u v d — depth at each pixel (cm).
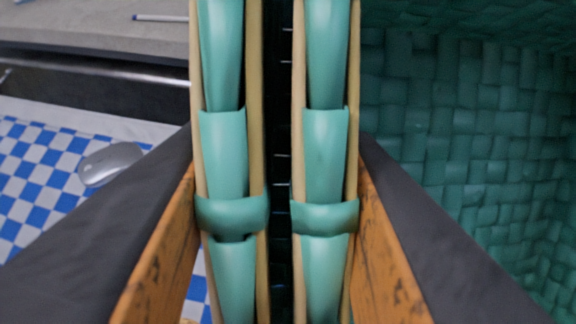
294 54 5.5
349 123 5.7
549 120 25.3
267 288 6.2
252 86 5.3
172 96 73.3
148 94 73.7
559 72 24.8
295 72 5.5
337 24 5.2
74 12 67.1
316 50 5.3
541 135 25.3
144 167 5.3
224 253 5.4
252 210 5.5
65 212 52.5
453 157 24.1
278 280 23.7
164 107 75.3
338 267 5.9
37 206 52.2
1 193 52.4
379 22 20.8
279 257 23.3
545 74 24.5
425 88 22.9
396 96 22.5
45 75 73.7
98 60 73.9
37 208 52.0
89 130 64.9
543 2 15.3
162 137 65.7
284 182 22.5
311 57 5.3
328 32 5.2
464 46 23.0
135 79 71.8
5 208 50.6
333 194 5.7
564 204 25.8
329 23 5.2
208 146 5.2
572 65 25.1
